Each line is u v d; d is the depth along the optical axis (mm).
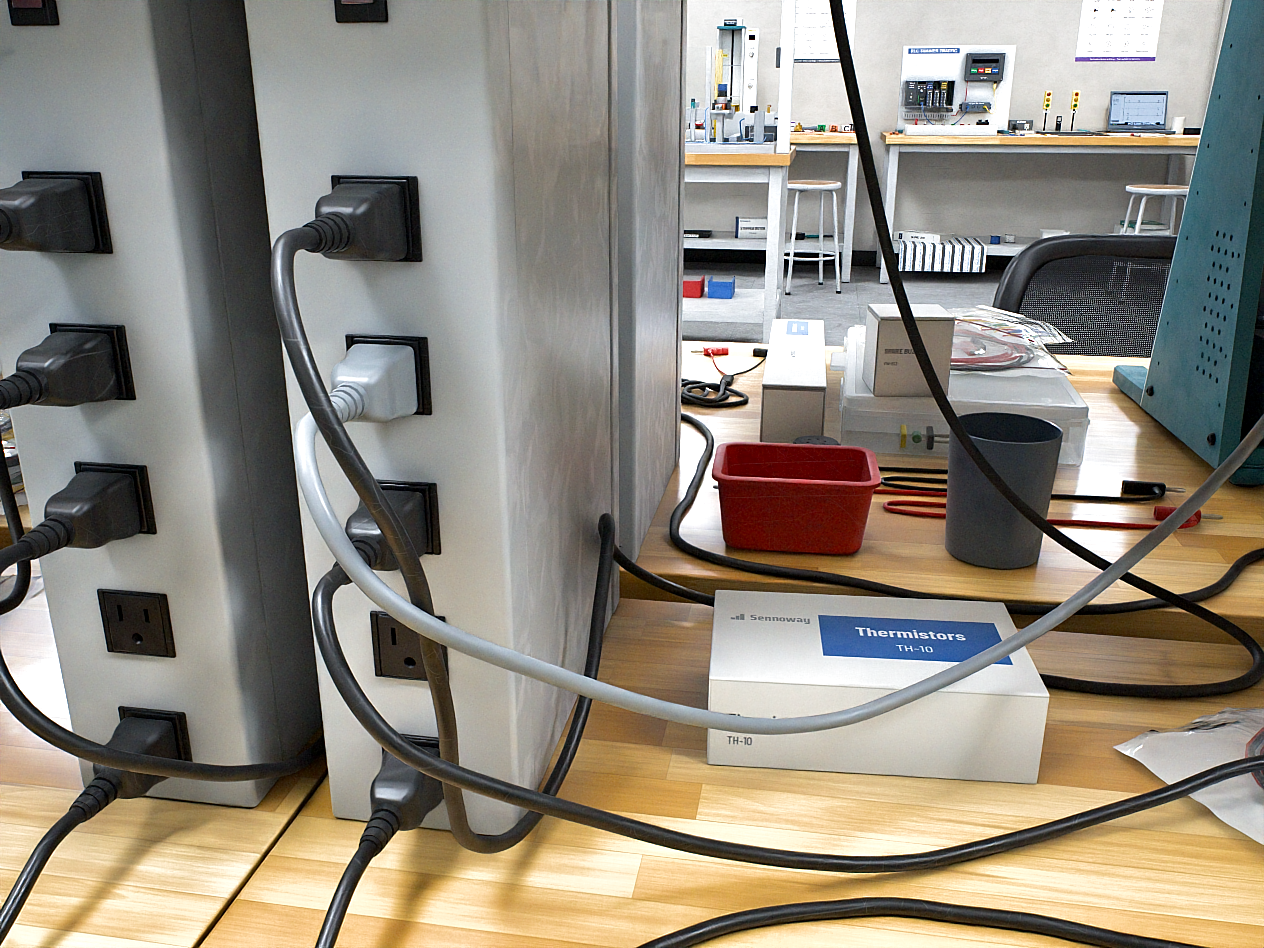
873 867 453
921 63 6539
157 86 402
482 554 442
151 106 404
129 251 424
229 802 507
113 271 428
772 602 602
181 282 426
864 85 6910
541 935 432
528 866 470
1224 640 707
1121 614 713
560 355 514
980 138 6177
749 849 434
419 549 432
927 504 882
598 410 613
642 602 715
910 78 6576
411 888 457
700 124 4948
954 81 6443
